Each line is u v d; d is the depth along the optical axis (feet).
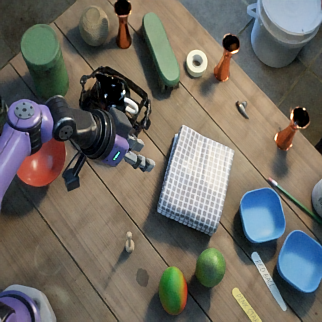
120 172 3.126
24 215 2.987
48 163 3.063
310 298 2.948
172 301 2.656
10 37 6.406
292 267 2.986
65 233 2.967
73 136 1.909
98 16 3.228
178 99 3.335
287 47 6.050
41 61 2.814
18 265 2.884
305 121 2.987
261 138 3.285
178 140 2.964
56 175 2.923
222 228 3.053
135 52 3.434
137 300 2.867
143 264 2.940
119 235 2.988
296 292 2.953
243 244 3.028
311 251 3.003
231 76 3.430
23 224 2.968
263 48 6.325
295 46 5.916
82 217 3.009
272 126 3.322
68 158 3.131
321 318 2.913
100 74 2.896
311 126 6.304
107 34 3.349
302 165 3.241
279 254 2.896
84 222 2.999
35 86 3.142
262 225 3.061
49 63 2.838
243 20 6.778
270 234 3.033
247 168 3.202
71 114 1.880
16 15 6.526
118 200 3.064
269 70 6.538
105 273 2.905
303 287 2.930
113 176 3.114
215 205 2.864
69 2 6.662
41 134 1.821
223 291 2.923
